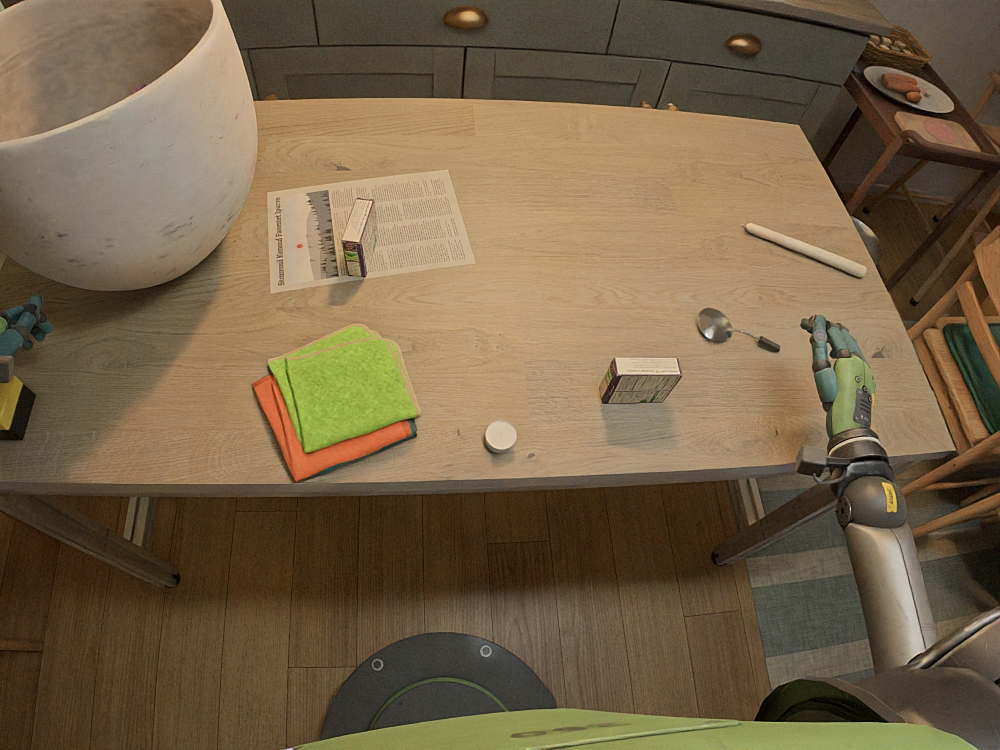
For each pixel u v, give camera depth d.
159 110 0.514
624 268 0.869
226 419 0.696
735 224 0.942
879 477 0.560
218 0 0.586
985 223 1.958
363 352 0.738
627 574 1.423
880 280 0.916
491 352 0.775
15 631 1.197
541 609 1.365
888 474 0.572
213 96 0.570
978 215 1.660
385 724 1.091
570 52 1.276
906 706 0.152
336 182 0.910
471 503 1.482
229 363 0.734
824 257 0.904
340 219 0.871
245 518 1.409
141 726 1.141
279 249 0.833
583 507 1.501
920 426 0.777
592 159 0.989
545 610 1.365
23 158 0.461
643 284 0.856
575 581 1.405
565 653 1.318
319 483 0.669
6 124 0.654
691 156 1.021
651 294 0.848
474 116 1.022
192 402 0.702
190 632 1.260
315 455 0.667
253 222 0.856
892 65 1.484
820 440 0.751
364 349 0.742
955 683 0.156
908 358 0.837
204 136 0.579
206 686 1.205
